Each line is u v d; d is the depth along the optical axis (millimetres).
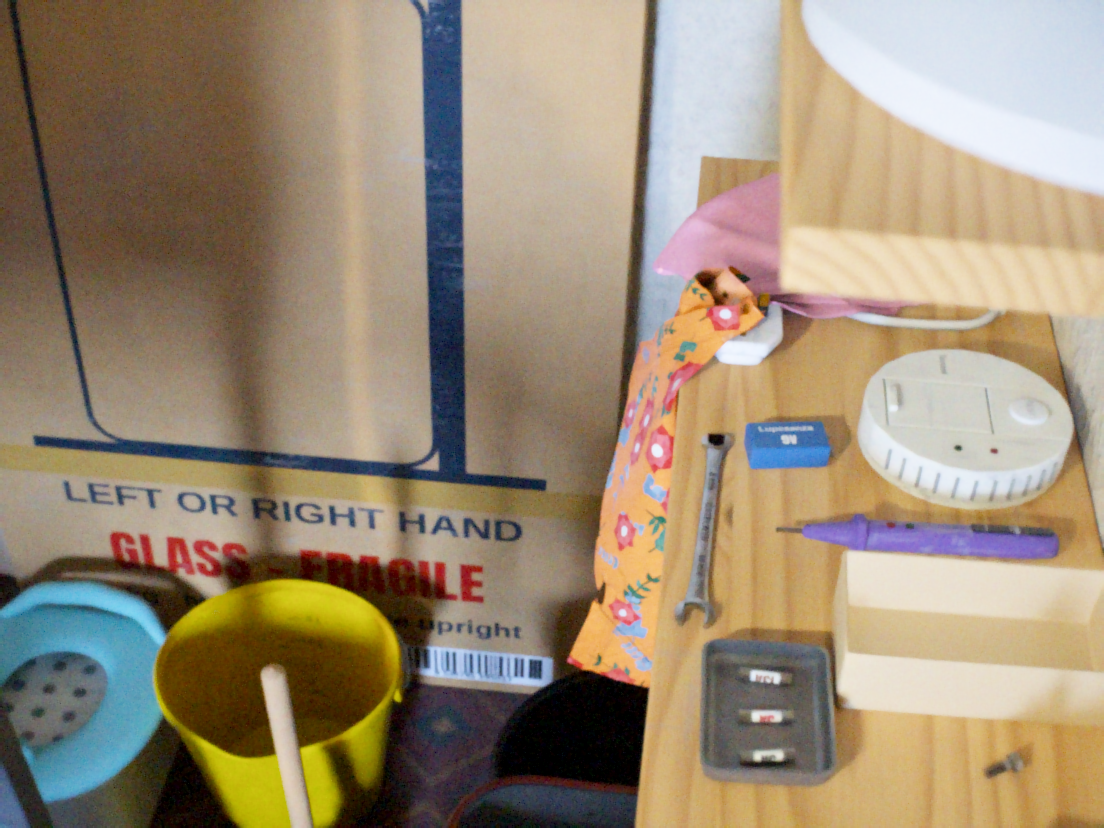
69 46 1521
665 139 1630
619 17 1443
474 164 1564
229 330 1735
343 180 1592
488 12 1454
